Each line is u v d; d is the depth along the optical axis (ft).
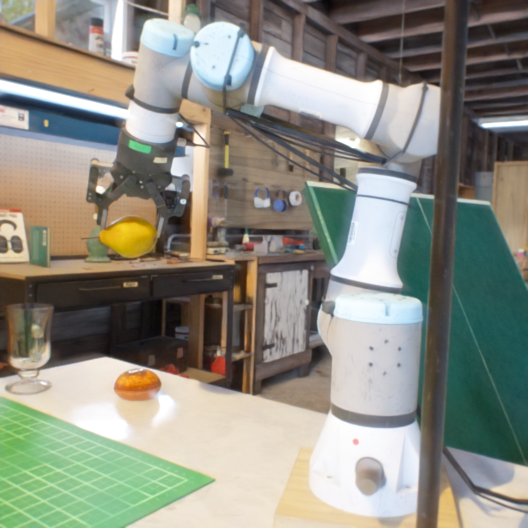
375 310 1.817
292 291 12.660
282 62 1.918
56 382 3.280
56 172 9.169
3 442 2.369
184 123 10.931
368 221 2.243
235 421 2.752
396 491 1.802
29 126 8.099
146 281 8.393
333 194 7.622
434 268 1.472
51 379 3.336
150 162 2.429
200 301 11.114
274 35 15.543
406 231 8.423
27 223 8.818
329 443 1.917
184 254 10.369
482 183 29.489
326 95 1.916
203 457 2.320
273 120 2.340
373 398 1.832
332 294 2.287
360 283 2.210
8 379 3.303
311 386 12.688
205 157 10.939
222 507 1.921
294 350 12.902
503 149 35.855
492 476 2.245
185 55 2.210
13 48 7.667
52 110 10.209
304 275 13.032
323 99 1.920
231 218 13.970
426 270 8.323
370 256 2.239
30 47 7.865
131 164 2.435
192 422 2.716
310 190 7.330
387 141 1.969
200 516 1.857
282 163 15.612
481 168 32.770
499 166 28.581
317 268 13.480
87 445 2.372
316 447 1.989
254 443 2.488
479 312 8.801
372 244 2.237
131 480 2.071
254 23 14.509
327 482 1.860
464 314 8.489
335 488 1.837
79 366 3.647
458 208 9.848
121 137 2.419
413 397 1.884
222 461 2.288
